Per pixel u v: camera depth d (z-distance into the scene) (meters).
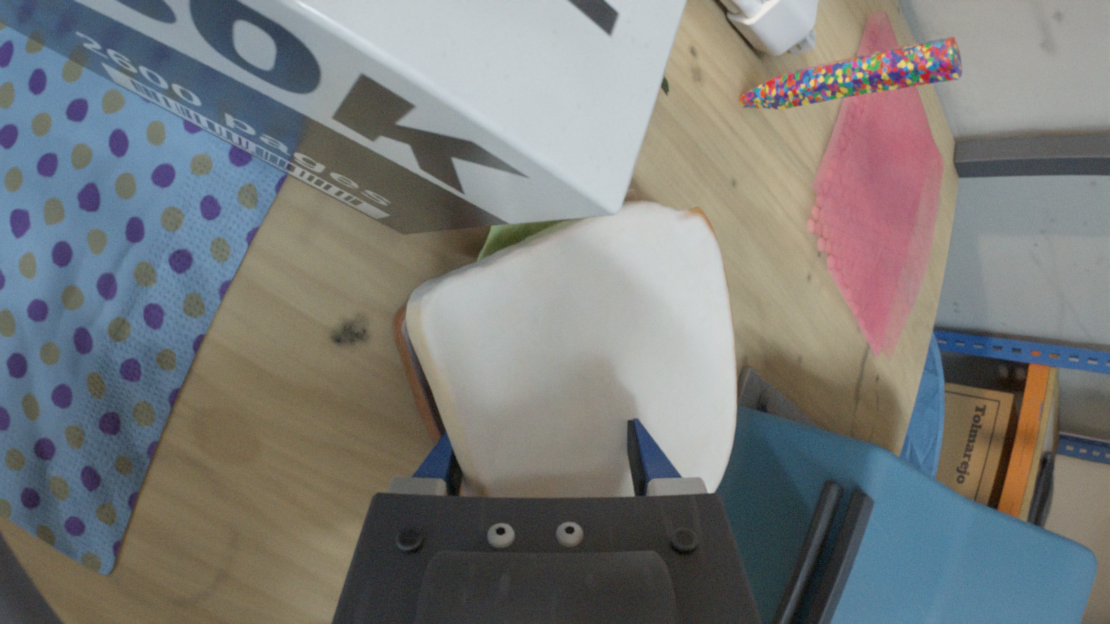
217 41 0.075
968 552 0.201
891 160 0.401
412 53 0.066
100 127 0.133
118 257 0.140
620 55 0.084
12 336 0.120
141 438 0.146
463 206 0.119
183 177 0.150
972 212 0.612
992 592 0.189
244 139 0.140
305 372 0.177
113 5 0.072
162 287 0.149
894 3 0.417
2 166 0.115
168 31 0.077
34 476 0.124
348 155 0.115
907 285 0.441
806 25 0.256
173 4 0.066
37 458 0.125
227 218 0.159
